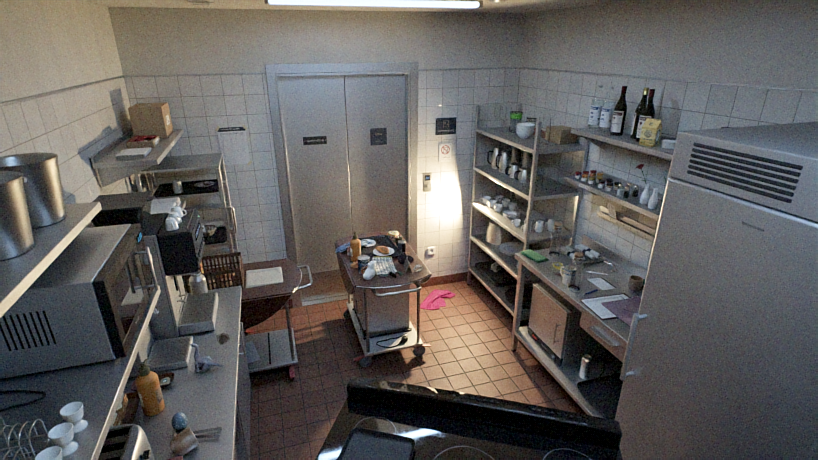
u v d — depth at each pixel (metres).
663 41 2.659
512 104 4.236
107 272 1.375
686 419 1.792
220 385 2.030
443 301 4.409
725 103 2.348
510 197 4.497
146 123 3.044
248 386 2.975
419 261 3.503
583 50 3.312
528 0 2.814
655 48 2.718
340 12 3.523
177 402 1.935
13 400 1.281
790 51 2.037
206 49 3.346
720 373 1.625
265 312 3.059
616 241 3.219
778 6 2.061
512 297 4.052
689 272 1.699
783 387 1.422
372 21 3.615
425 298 4.471
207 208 3.643
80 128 2.368
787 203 1.351
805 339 1.345
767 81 2.143
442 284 4.731
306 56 3.564
